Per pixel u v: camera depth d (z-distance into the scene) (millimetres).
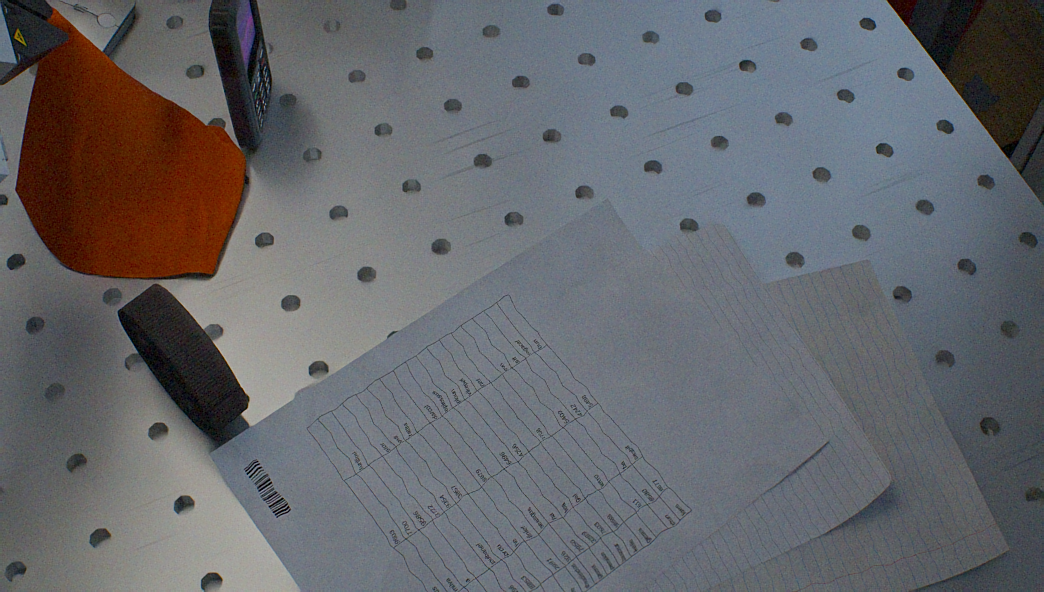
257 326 825
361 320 828
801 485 776
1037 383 813
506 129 904
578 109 914
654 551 753
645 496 771
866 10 966
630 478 776
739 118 913
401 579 744
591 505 767
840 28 956
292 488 770
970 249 862
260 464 773
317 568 747
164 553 750
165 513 762
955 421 799
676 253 856
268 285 840
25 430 786
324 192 876
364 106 912
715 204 876
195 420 780
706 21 957
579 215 870
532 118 910
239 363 812
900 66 939
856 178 889
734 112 915
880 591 744
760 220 871
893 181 889
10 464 775
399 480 773
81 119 778
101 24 923
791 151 899
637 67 934
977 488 768
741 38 949
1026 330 832
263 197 873
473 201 874
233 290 838
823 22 959
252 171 884
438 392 802
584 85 925
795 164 894
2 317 825
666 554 752
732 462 782
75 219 826
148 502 765
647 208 874
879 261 856
